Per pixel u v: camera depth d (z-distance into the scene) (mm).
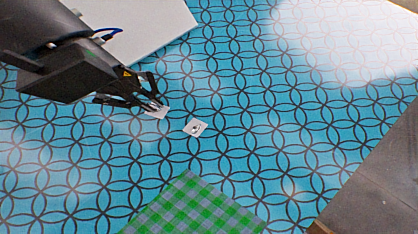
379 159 1162
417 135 1208
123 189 263
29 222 250
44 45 115
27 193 259
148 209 255
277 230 253
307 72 320
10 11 94
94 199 259
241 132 289
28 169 268
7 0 92
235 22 345
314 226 632
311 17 351
